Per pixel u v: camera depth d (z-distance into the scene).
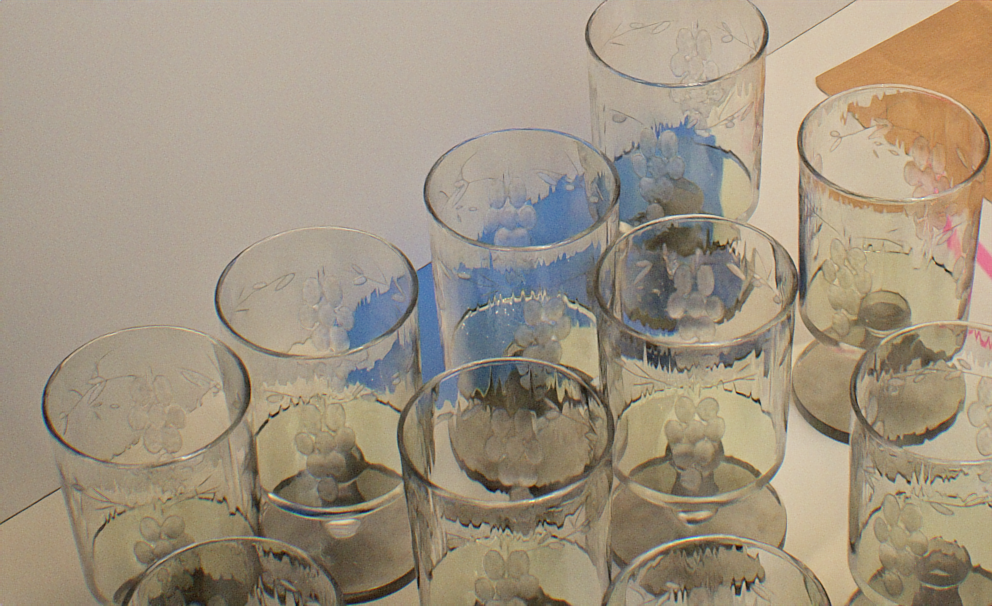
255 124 1.245
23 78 1.134
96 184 1.190
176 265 1.247
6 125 1.138
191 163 1.226
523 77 1.368
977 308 1.338
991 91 1.476
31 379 1.210
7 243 1.166
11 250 1.169
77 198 1.185
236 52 1.218
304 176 1.283
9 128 1.140
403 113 1.315
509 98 1.367
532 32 1.358
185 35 1.191
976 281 1.354
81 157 1.177
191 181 1.231
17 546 1.222
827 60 1.505
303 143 1.274
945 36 1.517
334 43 1.260
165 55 1.187
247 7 1.211
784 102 1.475
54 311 1.203
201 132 1.223
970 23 1.526
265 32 1.225
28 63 1.133
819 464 1.254
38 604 1.193
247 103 1.236
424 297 1.356
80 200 1.187
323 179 1.294
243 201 1.261
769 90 1.484
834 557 1.207
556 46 1.376
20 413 1.214
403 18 1.287
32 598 1.196
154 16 1.173
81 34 1.147
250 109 1.239
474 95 1.347
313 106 1.268
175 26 1.184
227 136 1.236
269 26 1.226
